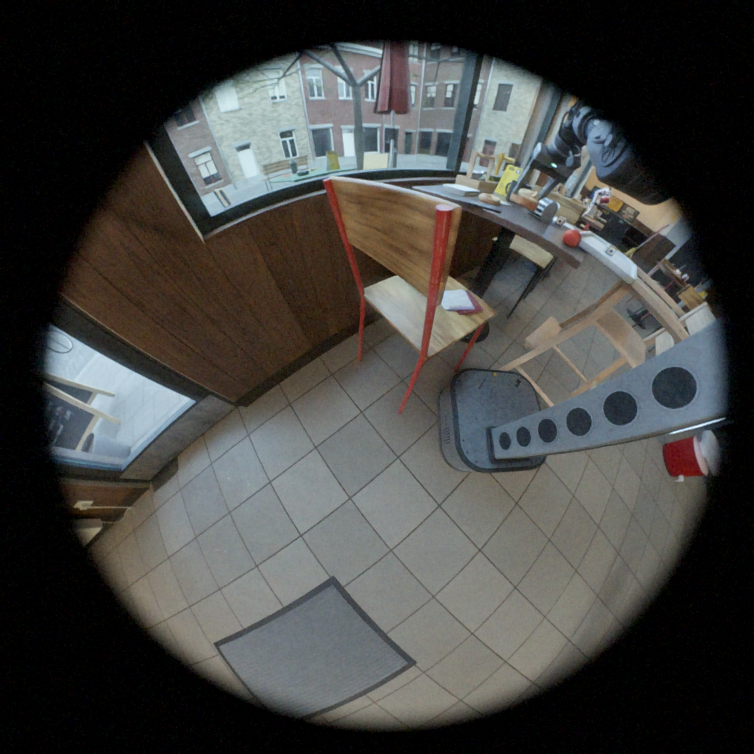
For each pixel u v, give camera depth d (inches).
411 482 29.98
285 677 12.27
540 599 18.76
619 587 15.74
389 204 8.85
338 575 22.81
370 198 9.61
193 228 11.12
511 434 18.94
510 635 16.25
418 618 19.42
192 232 11.30
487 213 16.87
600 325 17.49
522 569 22.00
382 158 46.46
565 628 14.68
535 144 28.22
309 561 23.60
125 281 8.92
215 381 25.86
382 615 19.76
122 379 38.59
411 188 22.95
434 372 39.85
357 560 24.09
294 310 28.19
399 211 8.71
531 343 28.35
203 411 28.67
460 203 18.33
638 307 64.98
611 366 24.16
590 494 26.65
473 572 22.70
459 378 27.75
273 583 21.19
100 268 6.35
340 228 15.19
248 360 28.41
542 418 14.50
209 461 29.96
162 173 5.97
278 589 20.79
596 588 17.22
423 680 13.34
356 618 19.29
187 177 8.30
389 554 24.63
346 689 12.21
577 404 10.84
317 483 29.62
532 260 32.86
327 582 22.09
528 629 16.24
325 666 14.41
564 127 5.25
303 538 25.30
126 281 9.00
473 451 22.80
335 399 36.82
